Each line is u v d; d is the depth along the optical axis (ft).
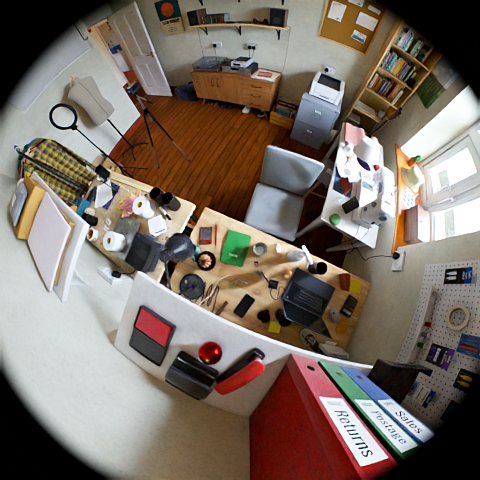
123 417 0.485
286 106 6.050
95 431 0.271
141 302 1.138
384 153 4.092
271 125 6.714
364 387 0.654
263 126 6.709
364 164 3.521
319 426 0.369
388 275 2.741
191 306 1.129
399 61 1.619
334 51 2.886
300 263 3.186
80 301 1.268
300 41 3.055
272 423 0.633
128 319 1.112
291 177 3.763
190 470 0.309
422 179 2.587
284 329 2.958
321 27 2.157
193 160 6.440
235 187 6.134
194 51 4.564
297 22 2.308
